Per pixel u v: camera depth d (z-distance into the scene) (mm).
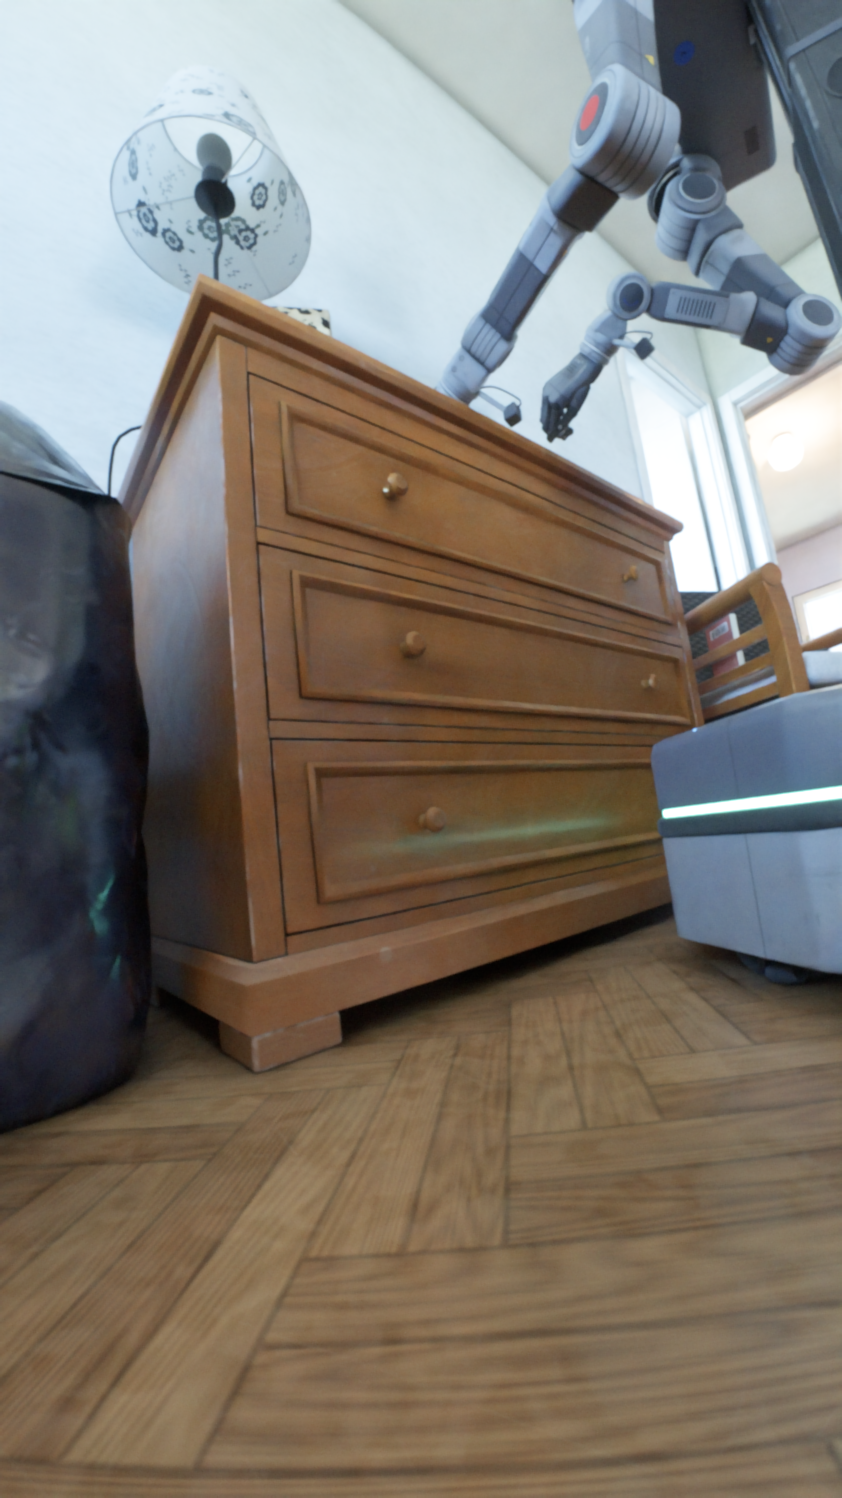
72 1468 146
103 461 855
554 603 834
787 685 1024
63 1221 270
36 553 447
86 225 893
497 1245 226
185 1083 443
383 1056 457
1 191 813
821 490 4424
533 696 764
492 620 732
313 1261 228
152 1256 240
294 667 544
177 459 656
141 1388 173
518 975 664
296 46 1297
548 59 1636
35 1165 329
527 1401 157
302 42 1314
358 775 567
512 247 1764
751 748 476
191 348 580
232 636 509
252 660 517
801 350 882
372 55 1490
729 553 2549
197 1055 508
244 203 907
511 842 689
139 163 783
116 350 895
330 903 525
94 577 480
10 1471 145
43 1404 167
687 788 568
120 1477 143
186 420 629
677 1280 196
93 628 470
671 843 602
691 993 517
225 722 519
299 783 526
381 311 1316
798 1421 139
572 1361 169
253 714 508
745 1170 253
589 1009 511
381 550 639
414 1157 301
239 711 500
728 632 1362
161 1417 162
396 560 651
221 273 919
